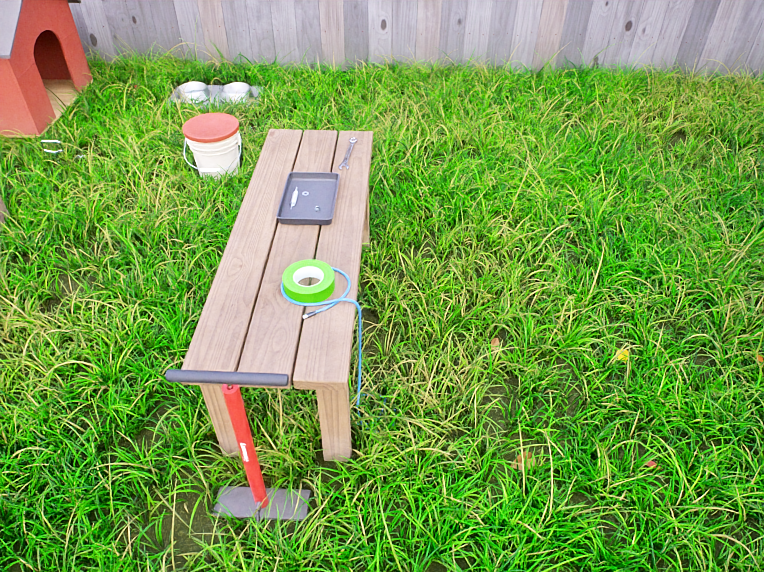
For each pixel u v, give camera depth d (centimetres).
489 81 347.0
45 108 307.4
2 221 252.5
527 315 212.3
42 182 276.6
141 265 230.0
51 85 347.7
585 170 280.6
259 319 151.4
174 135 295.7
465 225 238.5
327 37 354.9
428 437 179.6
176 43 360.6
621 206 254.9
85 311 211.2
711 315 214.9
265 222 181.6
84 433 173.4
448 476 161.6
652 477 165.0
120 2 345.0
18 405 179.0
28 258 240.0
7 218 250.2
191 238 242.4
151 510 157.9
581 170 276.1
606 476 161.4
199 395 186.1
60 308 219.0
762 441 177.9
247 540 154.0
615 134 300.3
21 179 283.3
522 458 162.7
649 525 152.3
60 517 158.7
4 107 293.0
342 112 332.0
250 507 161.0
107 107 339.1
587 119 324.2
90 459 166.0
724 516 156.5
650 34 345.1
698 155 289.8
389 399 184.7
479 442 173.2
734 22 337.9
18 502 157.3
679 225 259.1
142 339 200.8
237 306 154.8
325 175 197.4
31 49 293.3
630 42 348.9
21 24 284.4
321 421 159.2
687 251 231.0
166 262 227.7
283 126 308.8
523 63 360.7
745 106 331.1
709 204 257.9
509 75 362.2
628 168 278.9
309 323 150.4
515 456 174.5
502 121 317.9
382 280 229.9
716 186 270.2
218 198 256.5
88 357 191.6
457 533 151.2
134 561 146.0
